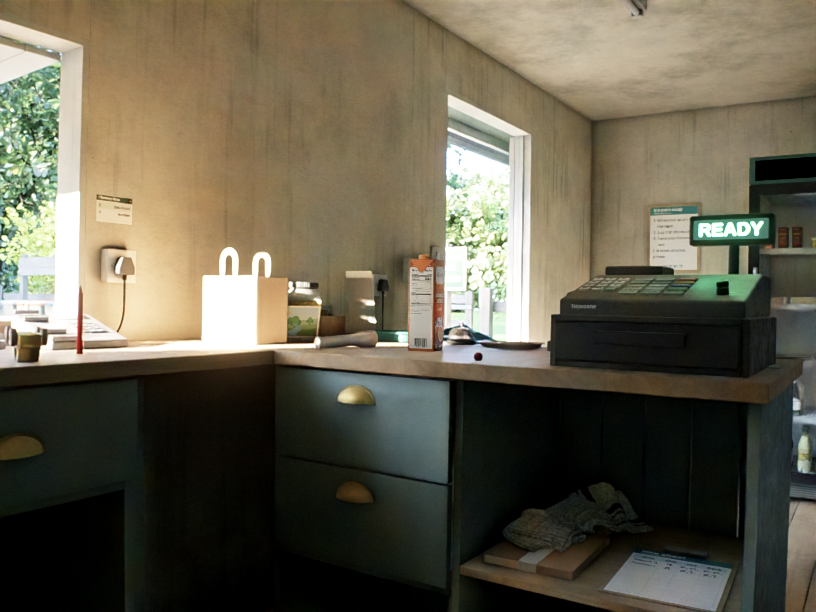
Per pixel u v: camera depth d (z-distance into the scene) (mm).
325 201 2653
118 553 1437
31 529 1617
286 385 1727
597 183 4997
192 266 2150
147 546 2029
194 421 2165
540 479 1831
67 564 1538
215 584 2241
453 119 4423
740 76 3932
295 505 1711
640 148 4834
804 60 3634
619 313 1360
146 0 1991
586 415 1888
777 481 1412
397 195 3040
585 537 1596
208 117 2188
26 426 1238
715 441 1712
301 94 2533
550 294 4437
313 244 2602
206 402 2203
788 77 3918
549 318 4431
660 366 1301
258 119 2363
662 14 3115
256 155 2359
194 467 2168
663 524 1778
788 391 1543
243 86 2304
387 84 2965
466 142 4632
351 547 1620
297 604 1820
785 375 1345
